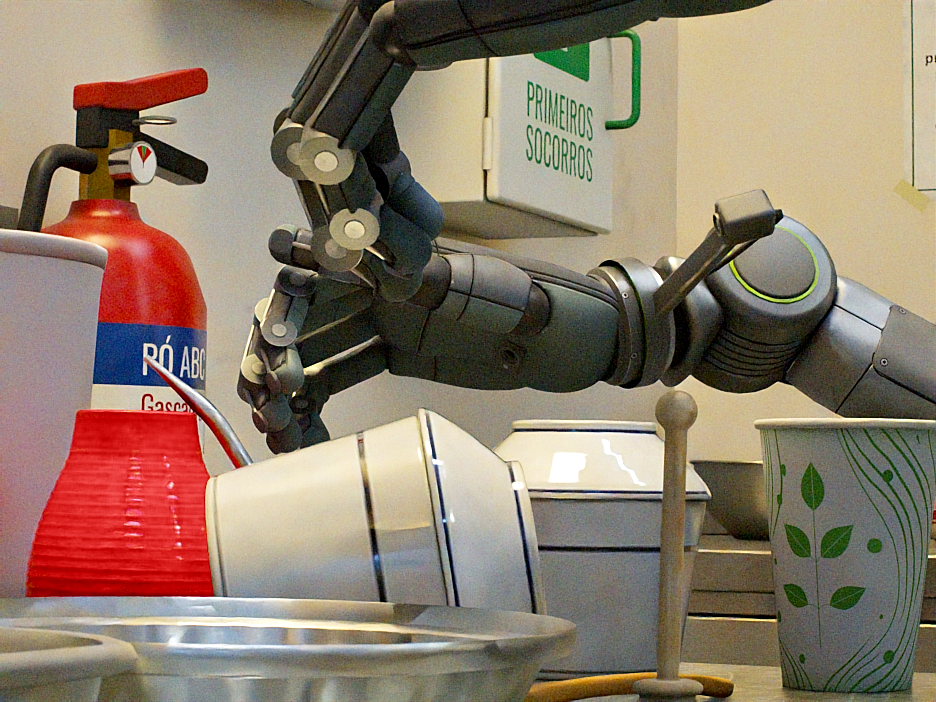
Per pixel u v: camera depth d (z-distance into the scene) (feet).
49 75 4.875
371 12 2.031
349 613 2.149
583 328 3.443
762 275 3.530
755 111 8.638
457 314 3.360
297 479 2.400
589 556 2.914
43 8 4.852
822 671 2.828
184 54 5.397
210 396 5.503
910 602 2.839
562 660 2.930
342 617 2.150
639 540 2.926
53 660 1.317
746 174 8.639
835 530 2.812
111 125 4.533
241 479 2.431
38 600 2.087
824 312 3.547
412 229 2.103
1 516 3.228
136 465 2.975
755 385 3.672
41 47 4.846
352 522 2.347
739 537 7.838
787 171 8.567
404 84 2.002
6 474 3.232
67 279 3.327
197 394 3.089
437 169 6.134
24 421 3.256
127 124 4.579
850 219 8.447
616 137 8.141
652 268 3.548
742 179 8.645
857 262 8.425
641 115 8.391
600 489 2.904
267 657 1.571
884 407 3.572
